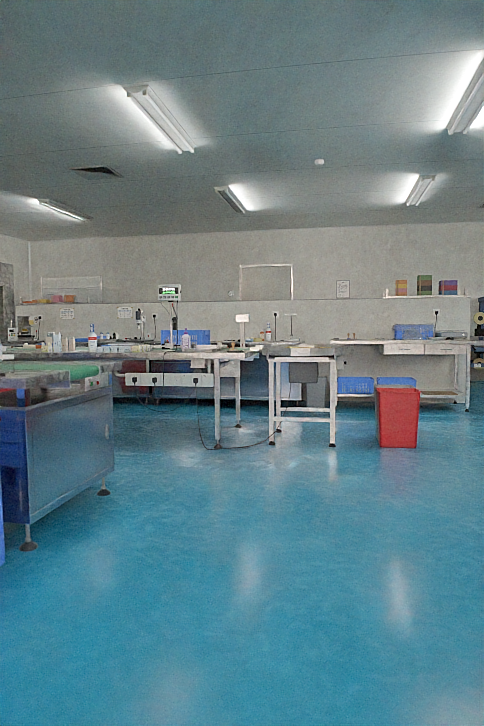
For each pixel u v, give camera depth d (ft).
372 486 9.898
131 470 11.160
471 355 28.390
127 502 9.111
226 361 14.038
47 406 7.413
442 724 3.891
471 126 14.417
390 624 5.277
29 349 15.421
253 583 6.187
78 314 23.200
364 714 4.022
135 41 9.982
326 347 13.910
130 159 17.218
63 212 24.314
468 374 18.144
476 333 26.757
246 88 12.094
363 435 14.510
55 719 3.981
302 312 21.259
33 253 33.108
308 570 6.505
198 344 15.383
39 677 4.481
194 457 12.245
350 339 19.999
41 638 5.066
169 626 5.290
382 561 6.723
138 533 7.729
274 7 8.930
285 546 7.234
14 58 10.502
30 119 13.695
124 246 31.872
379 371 20.821
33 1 8.622
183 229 29.908
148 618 5.439
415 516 8.301
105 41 9.957
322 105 13.069
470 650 4.806
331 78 11.605
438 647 4.868
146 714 4.046
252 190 21.396
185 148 15.778
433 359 20.383
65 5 8.765
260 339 19.928
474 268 28.053
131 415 18.131
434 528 7.791
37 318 22.993
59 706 4.126
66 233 30.658
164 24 9.418
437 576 6.283
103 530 7.845
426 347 18.361
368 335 20.809
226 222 28.006
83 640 5.041
